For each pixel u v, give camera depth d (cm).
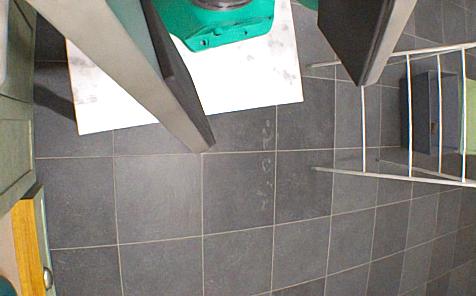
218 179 155.0
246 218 162.9
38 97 119.4
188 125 6.7
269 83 56.1
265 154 164.7
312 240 182.2
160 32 5.7
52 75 121.1
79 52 43.0
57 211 125.4
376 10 5.5
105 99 45.2
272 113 164.8
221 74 52.3
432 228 236.7
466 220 262.3
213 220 155.4
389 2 5.3
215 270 157.7
